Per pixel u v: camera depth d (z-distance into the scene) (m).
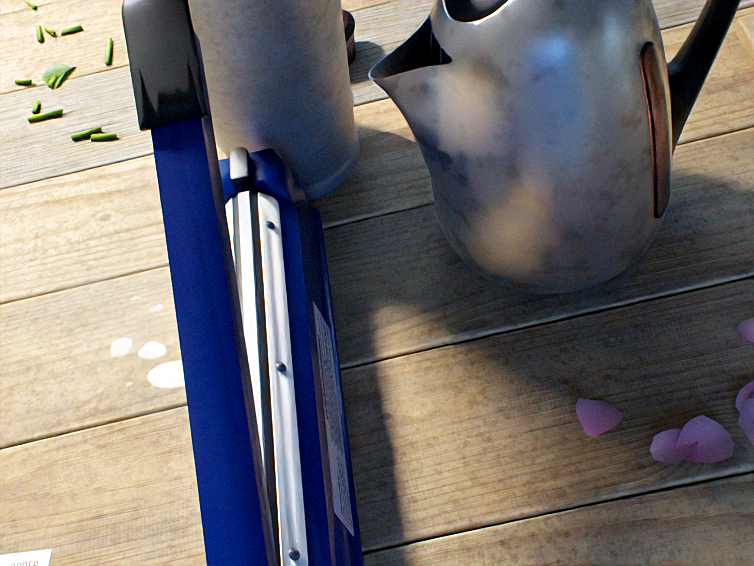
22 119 0.969
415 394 0.685
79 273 0.822
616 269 0.685
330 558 0.551
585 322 0.696
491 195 0.632
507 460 0.640
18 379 0.762
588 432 0.641
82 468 0.700
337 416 0.665
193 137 0.547
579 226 0.638
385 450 0.662
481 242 0.675
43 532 0.673
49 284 0.820
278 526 0.544
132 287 0.801
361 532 0.628
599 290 0.712
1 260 0.849
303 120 0.752
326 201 0.821
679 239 0.727
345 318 0.739
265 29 0.670
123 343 0.765
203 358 0.510
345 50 0.766
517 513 0.617
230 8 0.648
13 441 0.726
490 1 0.564
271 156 0.732
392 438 0.667
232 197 0.721
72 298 0.805
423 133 0.639
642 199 0.647
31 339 0.786
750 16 0.837
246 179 0.712
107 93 0.971
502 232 0.653
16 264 0.843
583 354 0.680
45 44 1.043
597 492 0.616
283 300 0.658
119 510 0.672
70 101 0.973
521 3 0.554
